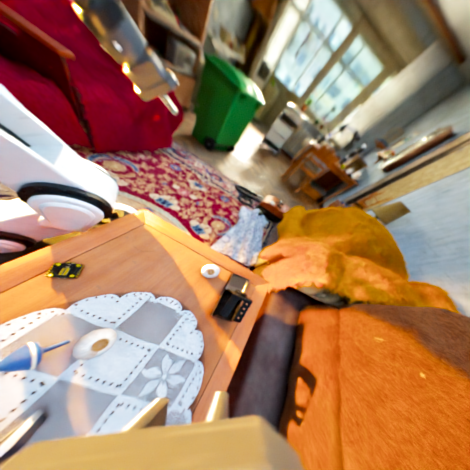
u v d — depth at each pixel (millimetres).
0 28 611
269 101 3930
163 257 441
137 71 350
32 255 306
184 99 2003
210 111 1598
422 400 317
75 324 288
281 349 613
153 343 328
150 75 359
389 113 2851
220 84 1404
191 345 361
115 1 262
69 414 237
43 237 466
